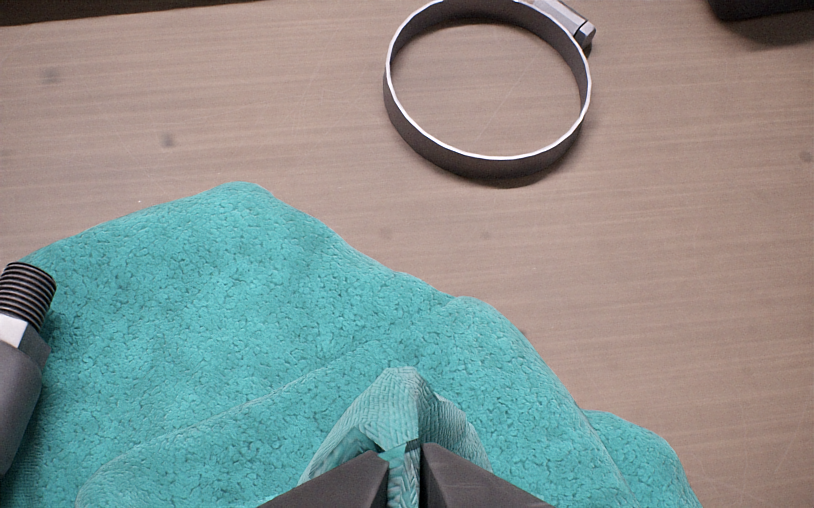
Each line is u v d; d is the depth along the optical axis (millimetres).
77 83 350
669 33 379
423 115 356
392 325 312
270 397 287
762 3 376
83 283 310
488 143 354
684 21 381
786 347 333
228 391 297
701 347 330
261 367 301
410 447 135
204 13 365
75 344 307
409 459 134
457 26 372
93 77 351
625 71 370
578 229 343
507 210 344
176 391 298
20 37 356
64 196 333
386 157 348
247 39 362
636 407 321
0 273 321
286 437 283
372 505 122
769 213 352
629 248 342
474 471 130
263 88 355
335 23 368
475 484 126
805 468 317
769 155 361
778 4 379
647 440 300
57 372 305
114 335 307
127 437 294
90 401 301
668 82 370
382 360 288
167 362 302
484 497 122
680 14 383
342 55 363
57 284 310
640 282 338
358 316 310
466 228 340
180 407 295
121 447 293
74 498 288
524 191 347
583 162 354
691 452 316
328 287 311
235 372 300
